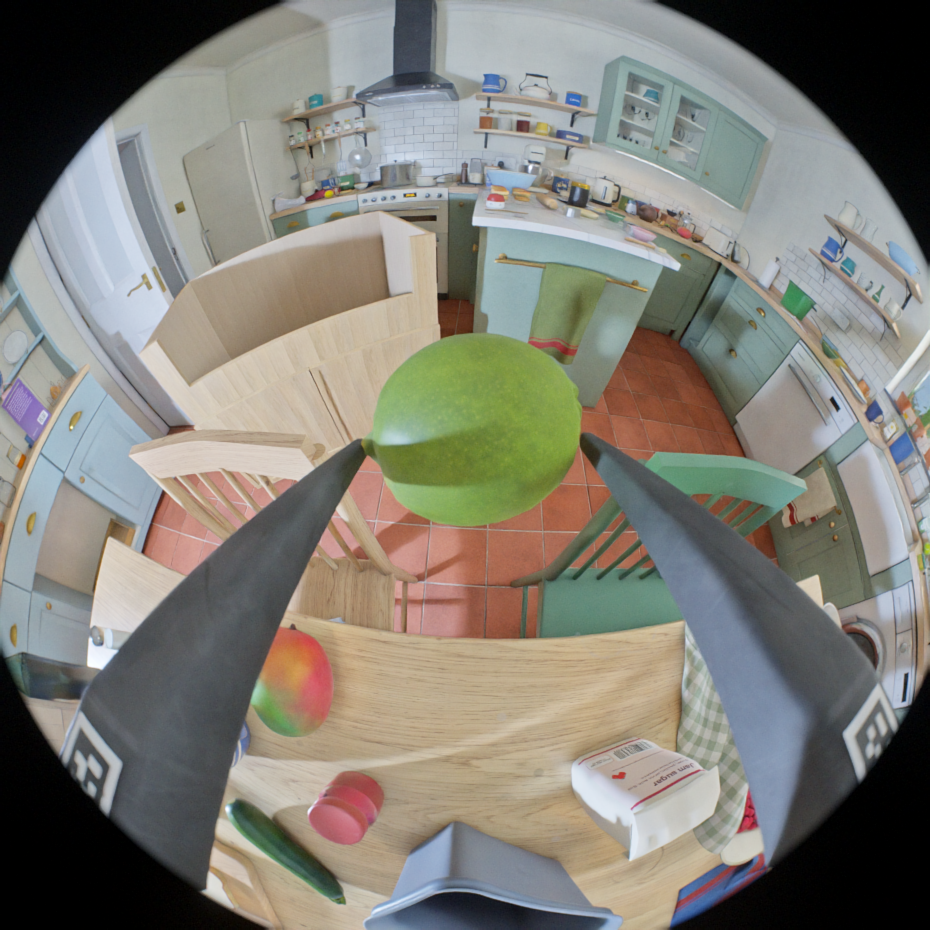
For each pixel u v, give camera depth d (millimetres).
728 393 1503
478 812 162
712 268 1368
